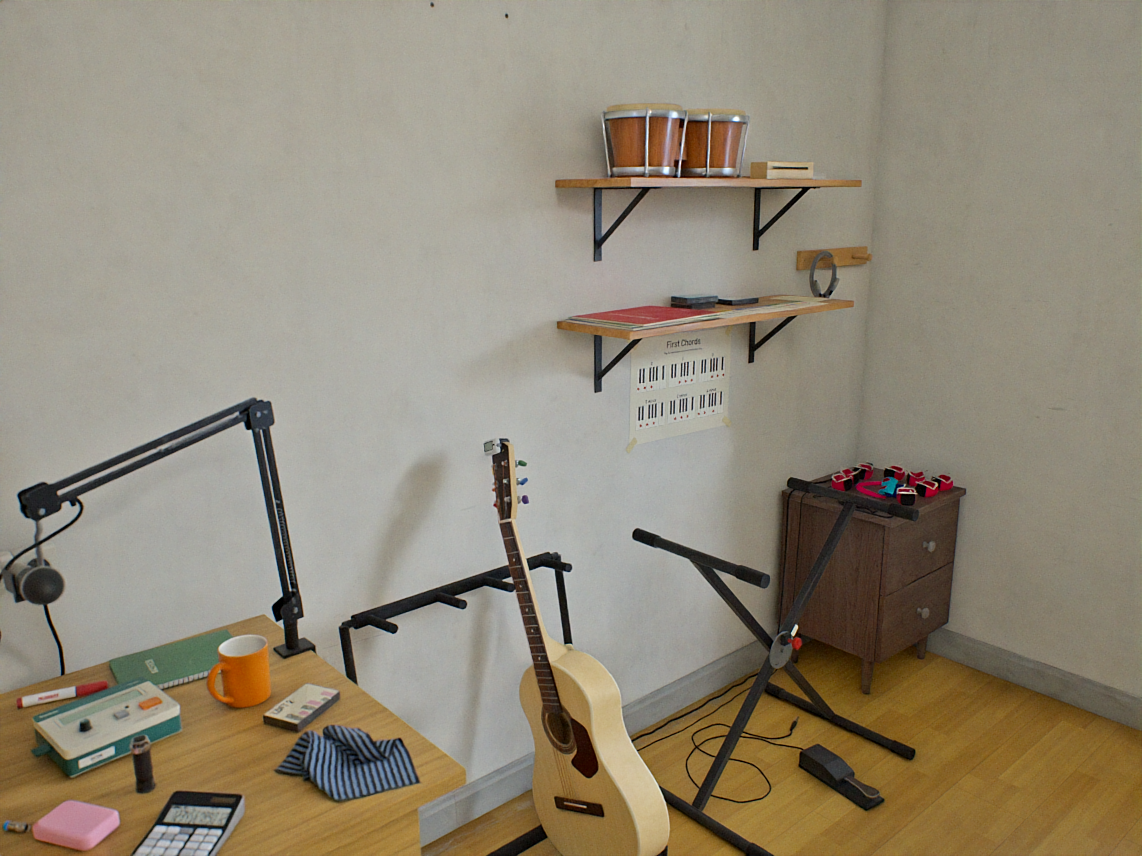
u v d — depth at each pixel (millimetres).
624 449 2564
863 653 2939
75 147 1555
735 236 2717
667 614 2815
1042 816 2409
